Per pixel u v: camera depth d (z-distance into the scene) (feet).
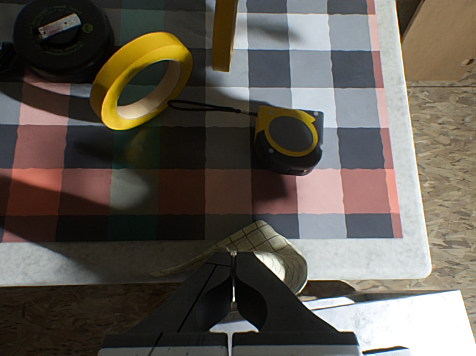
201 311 0.557
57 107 1.449
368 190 1.435
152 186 1.390
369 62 1.577
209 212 1.378
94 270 1.308
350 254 1.372
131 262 1.321
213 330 2.100
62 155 1.401
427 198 4.013
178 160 1.422
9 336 3.455
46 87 1.466
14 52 1.461
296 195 1.413
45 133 1.420
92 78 1.487
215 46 1.267
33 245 1.318
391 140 1.496
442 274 3.817
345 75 1.555
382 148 1.482
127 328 3.524
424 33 3.788
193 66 1.525
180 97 1.488
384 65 1.580
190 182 1.403
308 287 3.709
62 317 3.518
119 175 1.394
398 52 1.604
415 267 1.374
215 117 1.475
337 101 1.523
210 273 0.602
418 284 3.778
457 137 4.212
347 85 1.544
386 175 1.454
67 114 1.444
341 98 1.528
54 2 1.465
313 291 3.702
